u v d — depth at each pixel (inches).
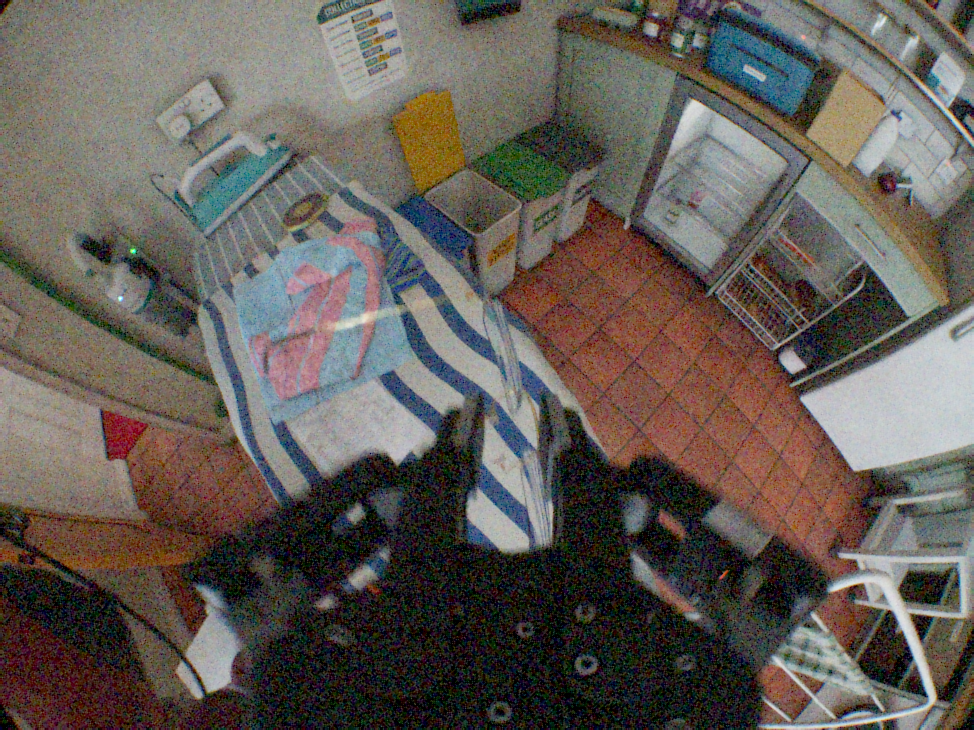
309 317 16.25
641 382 50.11
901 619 4.17
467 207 51.56
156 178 18.85
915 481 26.96
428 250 18.56
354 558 2.90
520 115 46.87
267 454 15.03
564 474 3.09
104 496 38.45
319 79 24.21
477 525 13.44
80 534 20.39
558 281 57.52
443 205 47.64
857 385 31.90
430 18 25.45
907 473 28.74
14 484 15.75
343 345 15.98
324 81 24.75
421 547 2.06
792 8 18.02
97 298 19.69
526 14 31.01
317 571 2.47
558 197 45.94
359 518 3.46
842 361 34.43
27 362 13.36
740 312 50.92
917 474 26.36
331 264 17.29
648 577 12.01
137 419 31.47
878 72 13.95
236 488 47.77
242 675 9.91
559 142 45.40
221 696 7.32
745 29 18.64
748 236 38.92
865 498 35.79
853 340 33.31
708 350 51.06
